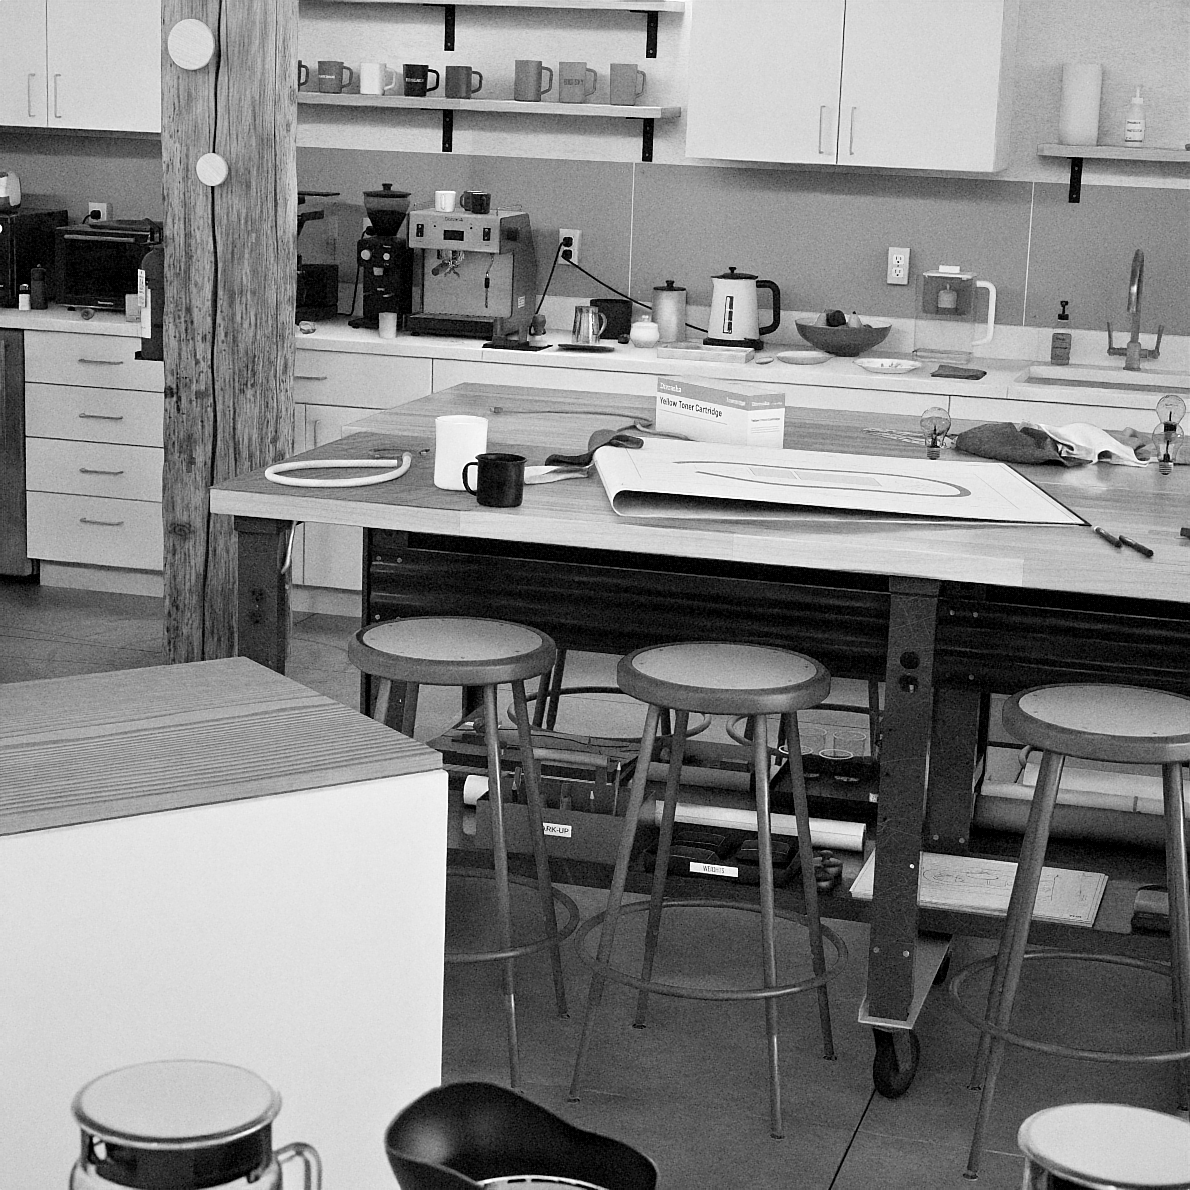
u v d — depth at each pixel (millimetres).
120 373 7672
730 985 4785
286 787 3320
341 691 6825
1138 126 7182
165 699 3670
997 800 4940
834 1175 4000
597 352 7331
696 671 4136
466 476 4287
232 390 6800
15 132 8303
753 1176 3979
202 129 6671
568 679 7038
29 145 8297
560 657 5861
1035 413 6913
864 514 4290
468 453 4367
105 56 7804
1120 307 7408
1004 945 4231
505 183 7863
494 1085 1297
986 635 4689
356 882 3388
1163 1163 1142
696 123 7323
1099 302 7423
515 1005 4245
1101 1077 4414
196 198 6714
